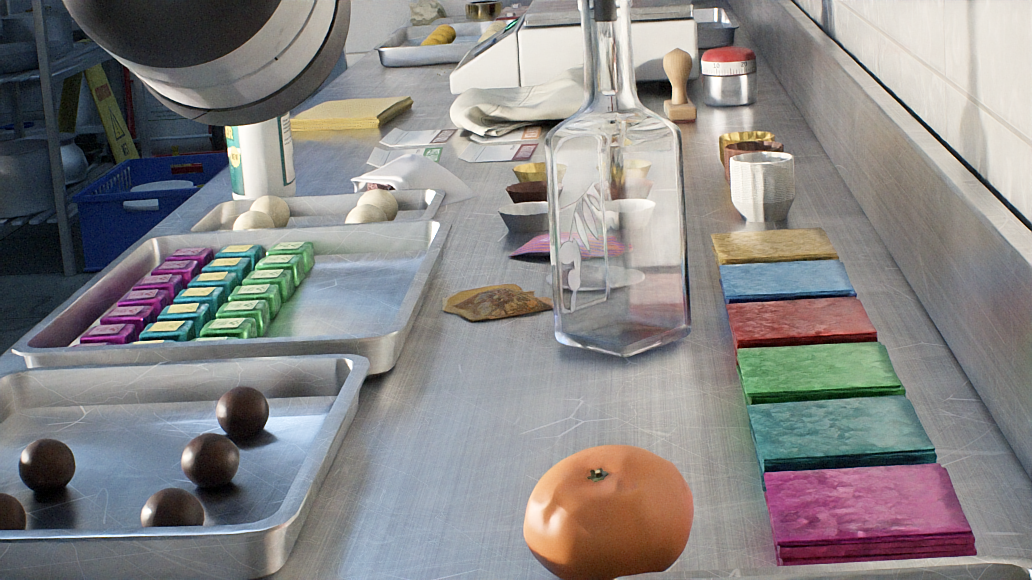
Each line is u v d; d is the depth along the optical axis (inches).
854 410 33.22
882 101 49.28
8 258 218.13
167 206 204.11
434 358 41.00
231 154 60.48
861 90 51.96
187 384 37.70
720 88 75.86
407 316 40.35
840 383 34.90
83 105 287.51
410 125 76.82
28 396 37.97
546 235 52.41
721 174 60.80
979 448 32.47
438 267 50.00
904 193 44.26
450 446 34.83
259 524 28.12
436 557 29.32
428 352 41.53
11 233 234.04
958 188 36.87
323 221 56.66
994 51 35.83
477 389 38.41
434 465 33.80
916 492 28.85
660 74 81.31
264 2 23.58
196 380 37.67
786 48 77.28
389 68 98.47
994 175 36.67
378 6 128.89
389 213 55.01
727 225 52.78
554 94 74.56
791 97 76.24
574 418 36.00
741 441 33.90
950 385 36.28
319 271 49.89
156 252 51.15
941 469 29.78
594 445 34.30
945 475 29.49
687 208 55.59
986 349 34.18
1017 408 31.38
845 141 56.72
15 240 229.10
